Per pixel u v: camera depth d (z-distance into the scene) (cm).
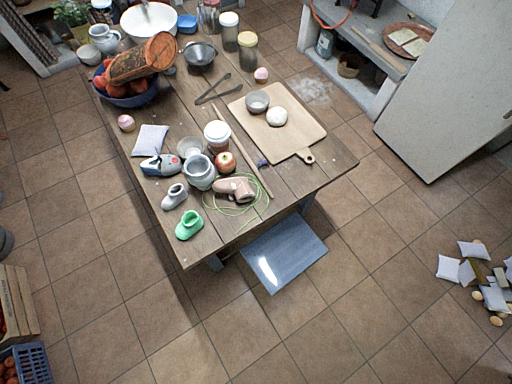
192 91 109.4
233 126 101.8
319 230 163.3
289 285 148.8
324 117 202.9
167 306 142.6
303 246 116.3
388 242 160.8
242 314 141.7
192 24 127.6
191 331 137.6
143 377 128.3
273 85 109.5
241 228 83.7
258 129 99.3
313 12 187.9
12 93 207.0
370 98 206.0
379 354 134.7
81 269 149.9
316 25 214.0
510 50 105.1
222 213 86.1
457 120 136.6
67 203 167.4
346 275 151.8
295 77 221.3
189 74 113.7
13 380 116.6
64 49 220.4
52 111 200.0
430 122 150.3
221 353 133.5
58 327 136.9
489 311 144.8
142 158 94.6
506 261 141.6
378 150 190.6
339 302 145.3
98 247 155.7
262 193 89.6
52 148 185.4
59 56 216.4
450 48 123.1
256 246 115.9
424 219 167.9
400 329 140.0
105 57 117.4
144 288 146.3
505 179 182.2
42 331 135.9
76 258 152.5
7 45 228.6
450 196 175.5
